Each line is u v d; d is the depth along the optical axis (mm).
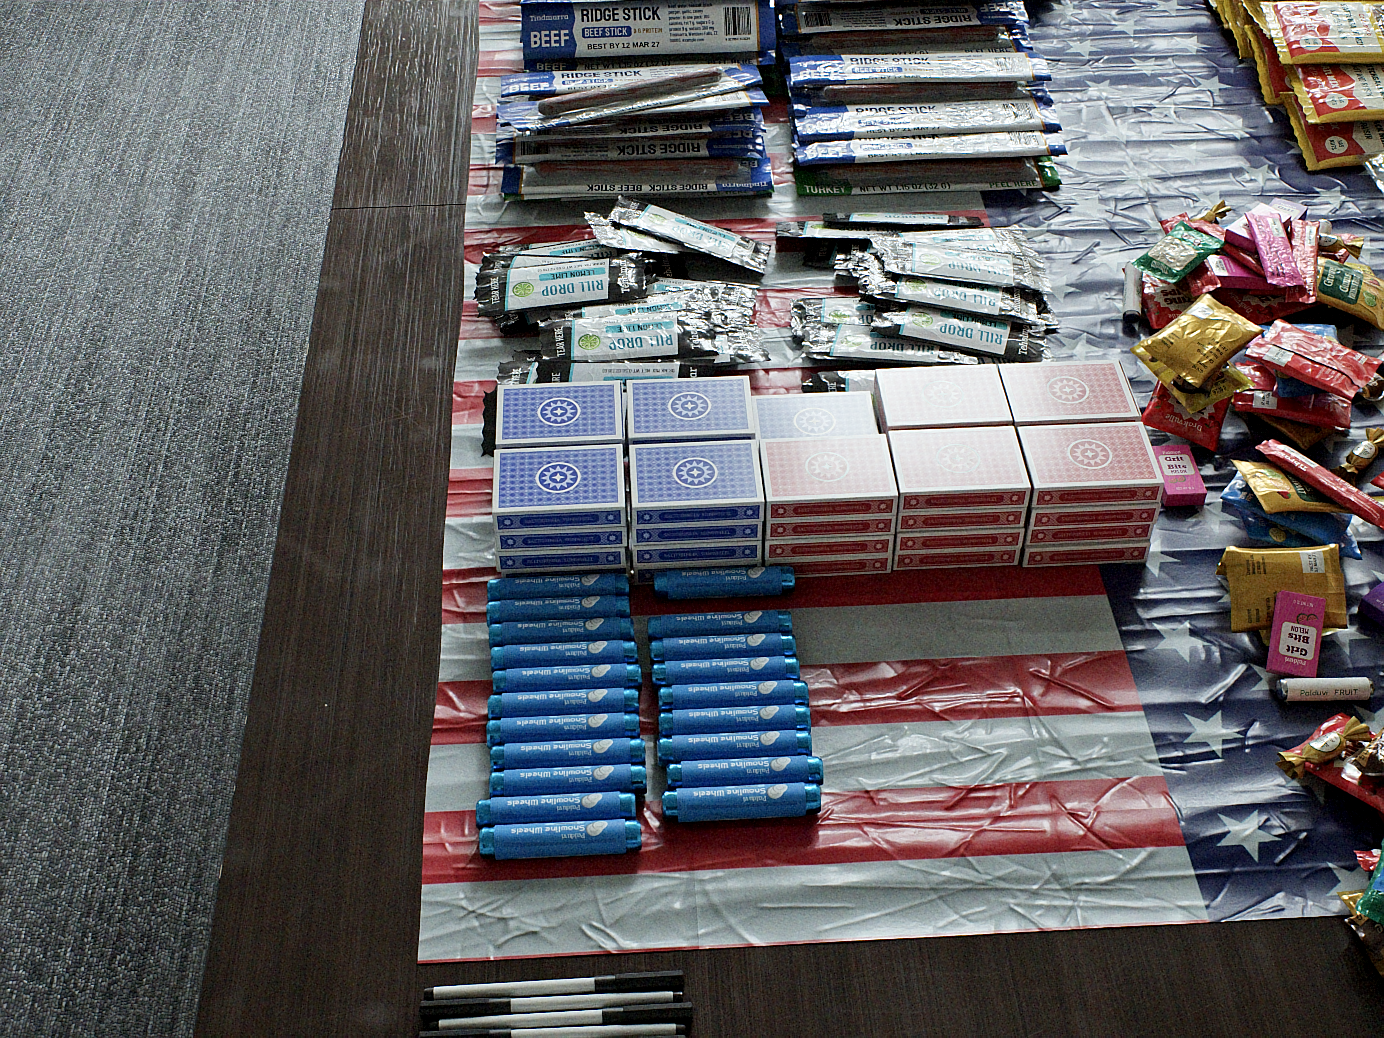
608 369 1374
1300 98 1639
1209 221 1547
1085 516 1222
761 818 1097
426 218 1583
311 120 3457
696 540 1219
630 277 1453
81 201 3254
